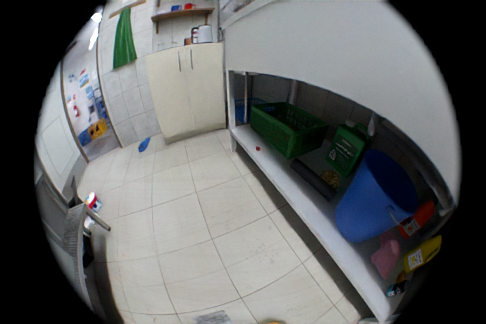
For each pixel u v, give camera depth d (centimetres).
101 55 35.4
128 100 88.3
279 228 58.7
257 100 145.1
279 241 53.7
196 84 89.8
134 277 30.4
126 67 65.9
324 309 24.9
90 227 38.3
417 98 5.1
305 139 61.5
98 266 22.6
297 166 55.9
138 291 25.4
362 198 26.4
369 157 33.4
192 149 105.2
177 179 80.4
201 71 84.6
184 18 62.2
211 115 114.0
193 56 73.4
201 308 28.5
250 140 78.6
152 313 18.9
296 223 60.2
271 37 25.9
